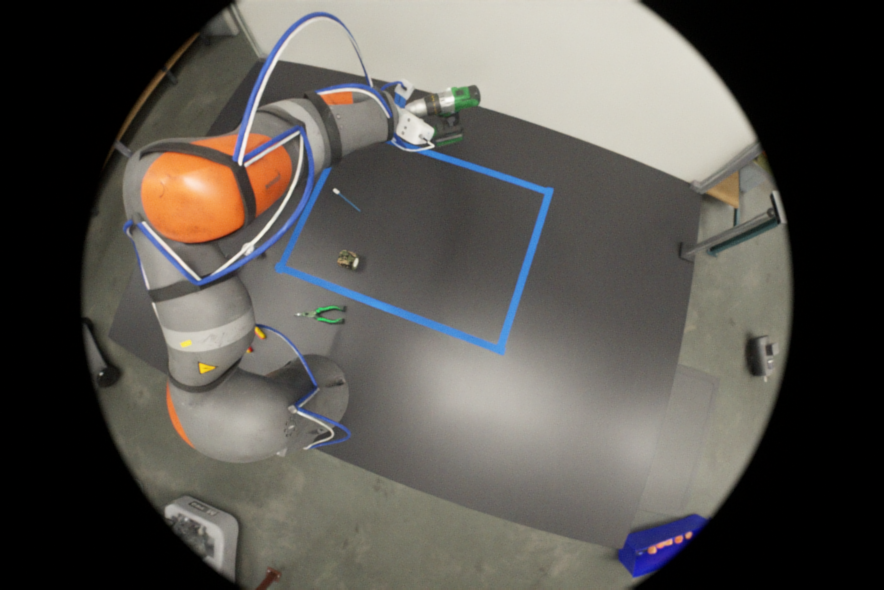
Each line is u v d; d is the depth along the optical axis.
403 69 1.057
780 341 1.770
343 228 1.014
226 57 2.262
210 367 0.431
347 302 0.964
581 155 1.071
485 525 1.583
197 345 0.405
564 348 0.934
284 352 0.932
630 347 0.934
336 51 1.058
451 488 0.854
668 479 1.260
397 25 0.886
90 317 1.811
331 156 0.534
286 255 0.995
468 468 0.866
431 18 0.830
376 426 0.890
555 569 1.524
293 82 1.144
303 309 0.959
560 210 1.026
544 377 0.917
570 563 1.529
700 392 1.339
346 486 1.626
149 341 0.937
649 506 1.235
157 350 0.931
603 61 0.775
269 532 1.564
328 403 0.809
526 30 0.774
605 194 1.040
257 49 1.122
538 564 1.533
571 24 0.710
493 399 0.905
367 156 1.068
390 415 0.896
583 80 0.859
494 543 1.562
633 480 0.852
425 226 1.015
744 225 0.740
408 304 0.962
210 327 0.405
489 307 0.960
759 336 1.713
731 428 1.665
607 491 0.847
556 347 0.935
